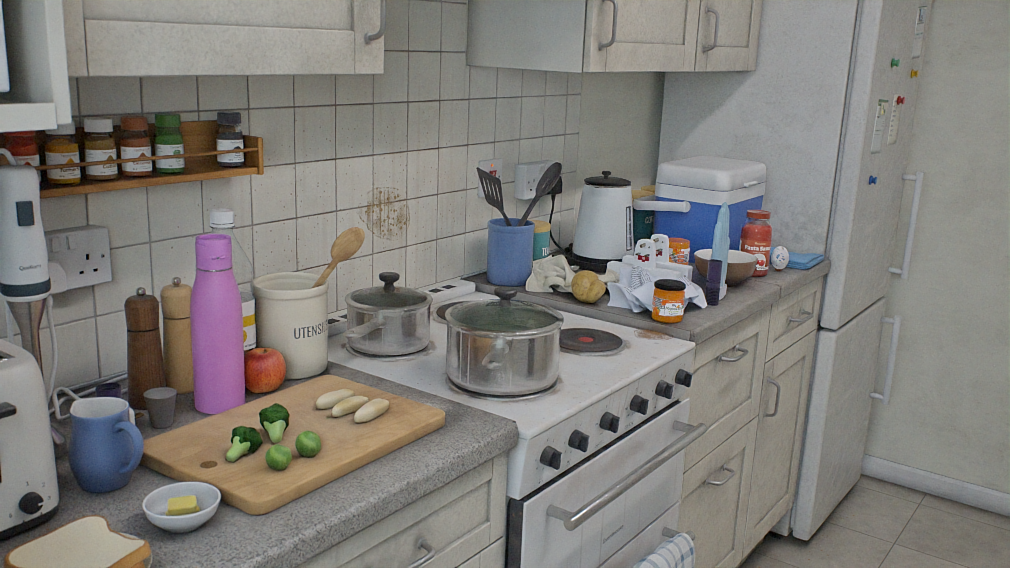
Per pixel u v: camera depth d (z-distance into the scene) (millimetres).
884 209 2819
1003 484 3105
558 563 1559
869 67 2451
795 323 2503
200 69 1162
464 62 2077
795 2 2529
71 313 1426
